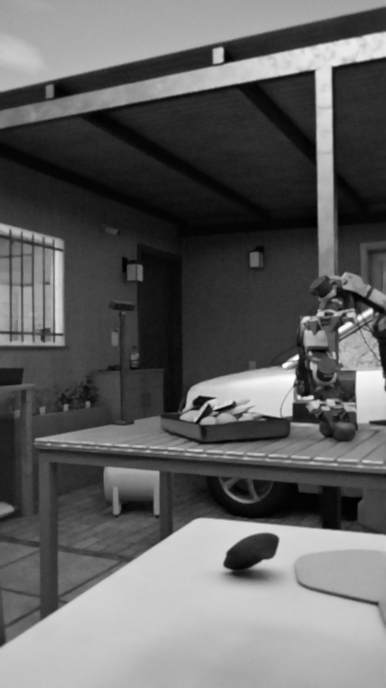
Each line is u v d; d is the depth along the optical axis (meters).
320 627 0.721
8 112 3.530
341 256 6.246
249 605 0.787
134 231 6.164
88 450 1.805
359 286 1.977
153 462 1.720
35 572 2.972
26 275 10.326
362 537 1.072
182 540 1.067
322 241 2.715
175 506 4.262
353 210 6.196
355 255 6.184
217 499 4.011
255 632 0.710
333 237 2.694
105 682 0.603
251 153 4.573
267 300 6.589
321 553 0.976
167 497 2.544
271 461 1.557
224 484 4.007
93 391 5.484
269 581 0.870
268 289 6.585
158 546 1.034
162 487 2.554
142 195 5.877
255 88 3.318
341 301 1.965
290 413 3.786
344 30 2.768
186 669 0.627
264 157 4.679
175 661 0.644
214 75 2.961
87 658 0.652
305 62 2.764
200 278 6.938
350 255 6.206
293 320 6.461
